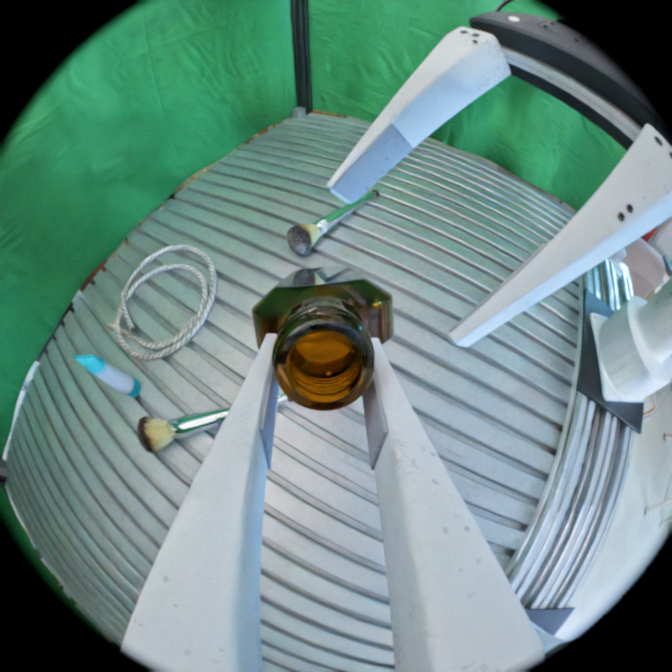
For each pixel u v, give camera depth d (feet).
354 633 0.580
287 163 1.667
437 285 1.233
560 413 0.936
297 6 1.064
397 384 0.272
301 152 1.761
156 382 1.047
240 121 1.693
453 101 0.318
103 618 0.382
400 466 0.196
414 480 0.184
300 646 0.541
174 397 1.022
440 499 0.170
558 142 1.273
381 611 0.630
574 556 0.553
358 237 1.335
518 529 0.742
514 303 0.234
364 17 1.120
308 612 0.630
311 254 1.286
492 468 0.862
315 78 1.841
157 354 1.033
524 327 1.119
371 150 0.355
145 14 0.400
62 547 0.554
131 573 0.611
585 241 0.184
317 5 1.101
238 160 1.723
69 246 1.061
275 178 1.584
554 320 1.137
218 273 1.275
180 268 1.254
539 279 0.217
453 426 0.941
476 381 1.040
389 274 1.235
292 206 1.474
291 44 1.453
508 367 1.038
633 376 0.706
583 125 1.015
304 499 0.869
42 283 0.946
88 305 1.234
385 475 0.222
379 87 1.678
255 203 1.471
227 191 1.543
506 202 1.532
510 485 0.826
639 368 0.666
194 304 1.171
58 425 0.873
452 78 0.279
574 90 0.180
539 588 0.536
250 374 0.265
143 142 1.142
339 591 0.676
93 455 0.838
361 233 1.385
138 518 0.746
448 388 1.005
